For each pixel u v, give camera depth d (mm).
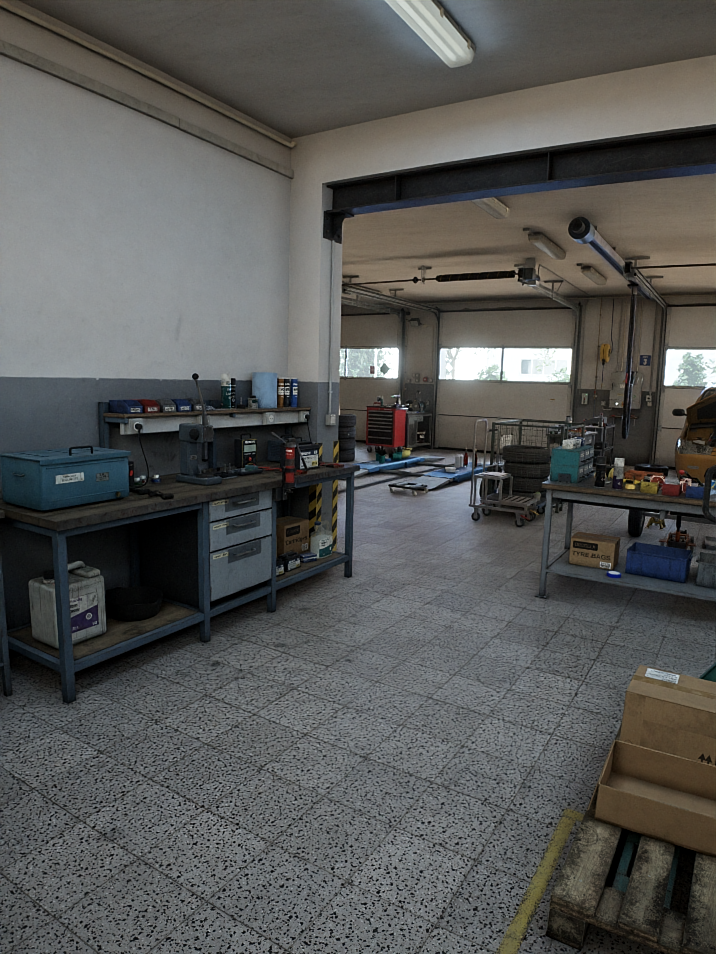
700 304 11501
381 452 10737
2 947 1567
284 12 3059
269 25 3182
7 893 1750
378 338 15166
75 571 3175
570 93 3684
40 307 3233
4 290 3060
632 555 4386
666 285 10883
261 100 4103
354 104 4141
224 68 3659
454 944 1649
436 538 6205
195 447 3823
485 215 6854
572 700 3030
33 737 2569
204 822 2113
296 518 4960
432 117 4165
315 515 5065
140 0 2946
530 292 12434
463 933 1686
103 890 1790
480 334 13806
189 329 4128
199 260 4135
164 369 3987
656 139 3554
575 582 4898
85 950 1581
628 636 3835
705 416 7912
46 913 1691
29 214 3120
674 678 2393
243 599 3855
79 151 3311
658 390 11988
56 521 2697
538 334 13134
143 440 3904
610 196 5953
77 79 3212
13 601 3268
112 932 1645
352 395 15740
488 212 6728
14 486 2933
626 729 2308
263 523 3937
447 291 12703
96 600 3157
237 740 2624
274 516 4027
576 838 1873
